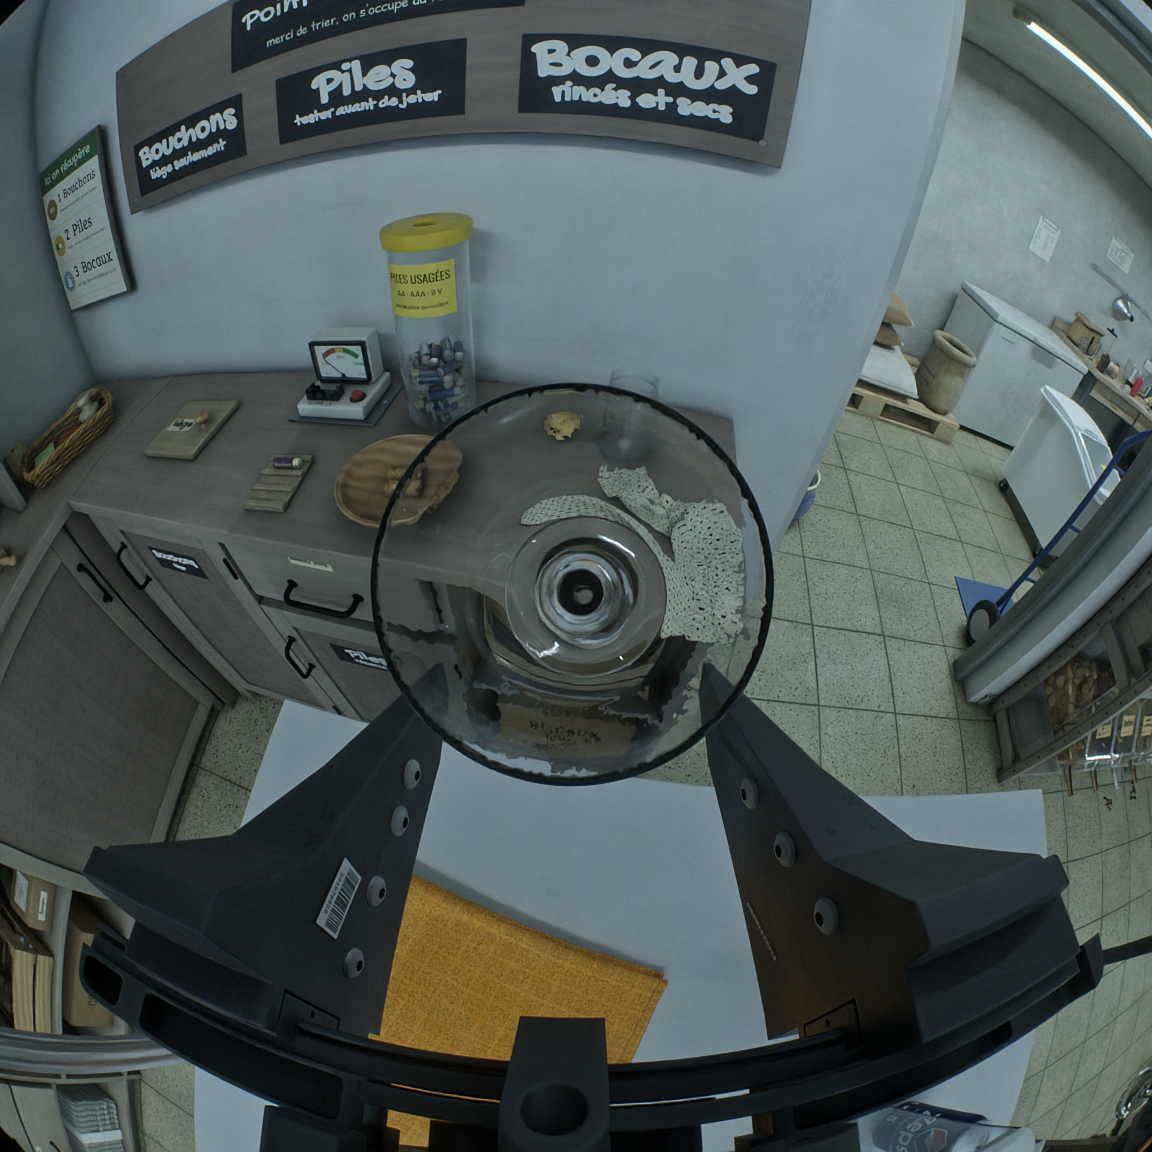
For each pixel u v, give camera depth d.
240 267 0.675
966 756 1.353
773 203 0.533
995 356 2.129
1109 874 0.972
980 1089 0.188
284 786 0.385
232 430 0.730
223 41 0.277
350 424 0.737
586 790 0.415
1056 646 1.147
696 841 0.392
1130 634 0.841
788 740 0.085
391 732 0.089
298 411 0.754
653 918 0.351
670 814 0.406
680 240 0.607
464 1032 0.270
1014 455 2.105
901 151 0.411
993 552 1.955
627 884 0.368
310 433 0.726
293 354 0.834
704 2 0.292
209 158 0.457
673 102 0.419
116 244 0.556
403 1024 0.267
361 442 0.715
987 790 1.273
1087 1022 0.569
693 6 0.300
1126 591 0.857
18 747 0.498
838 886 0.054
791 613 1.664
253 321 0.772
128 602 0.845
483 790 0.408
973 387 2.336
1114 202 1.211
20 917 0.421
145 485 0.645
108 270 0.601
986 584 1.818
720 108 0.414
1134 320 1.781
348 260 0.676
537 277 0.686
